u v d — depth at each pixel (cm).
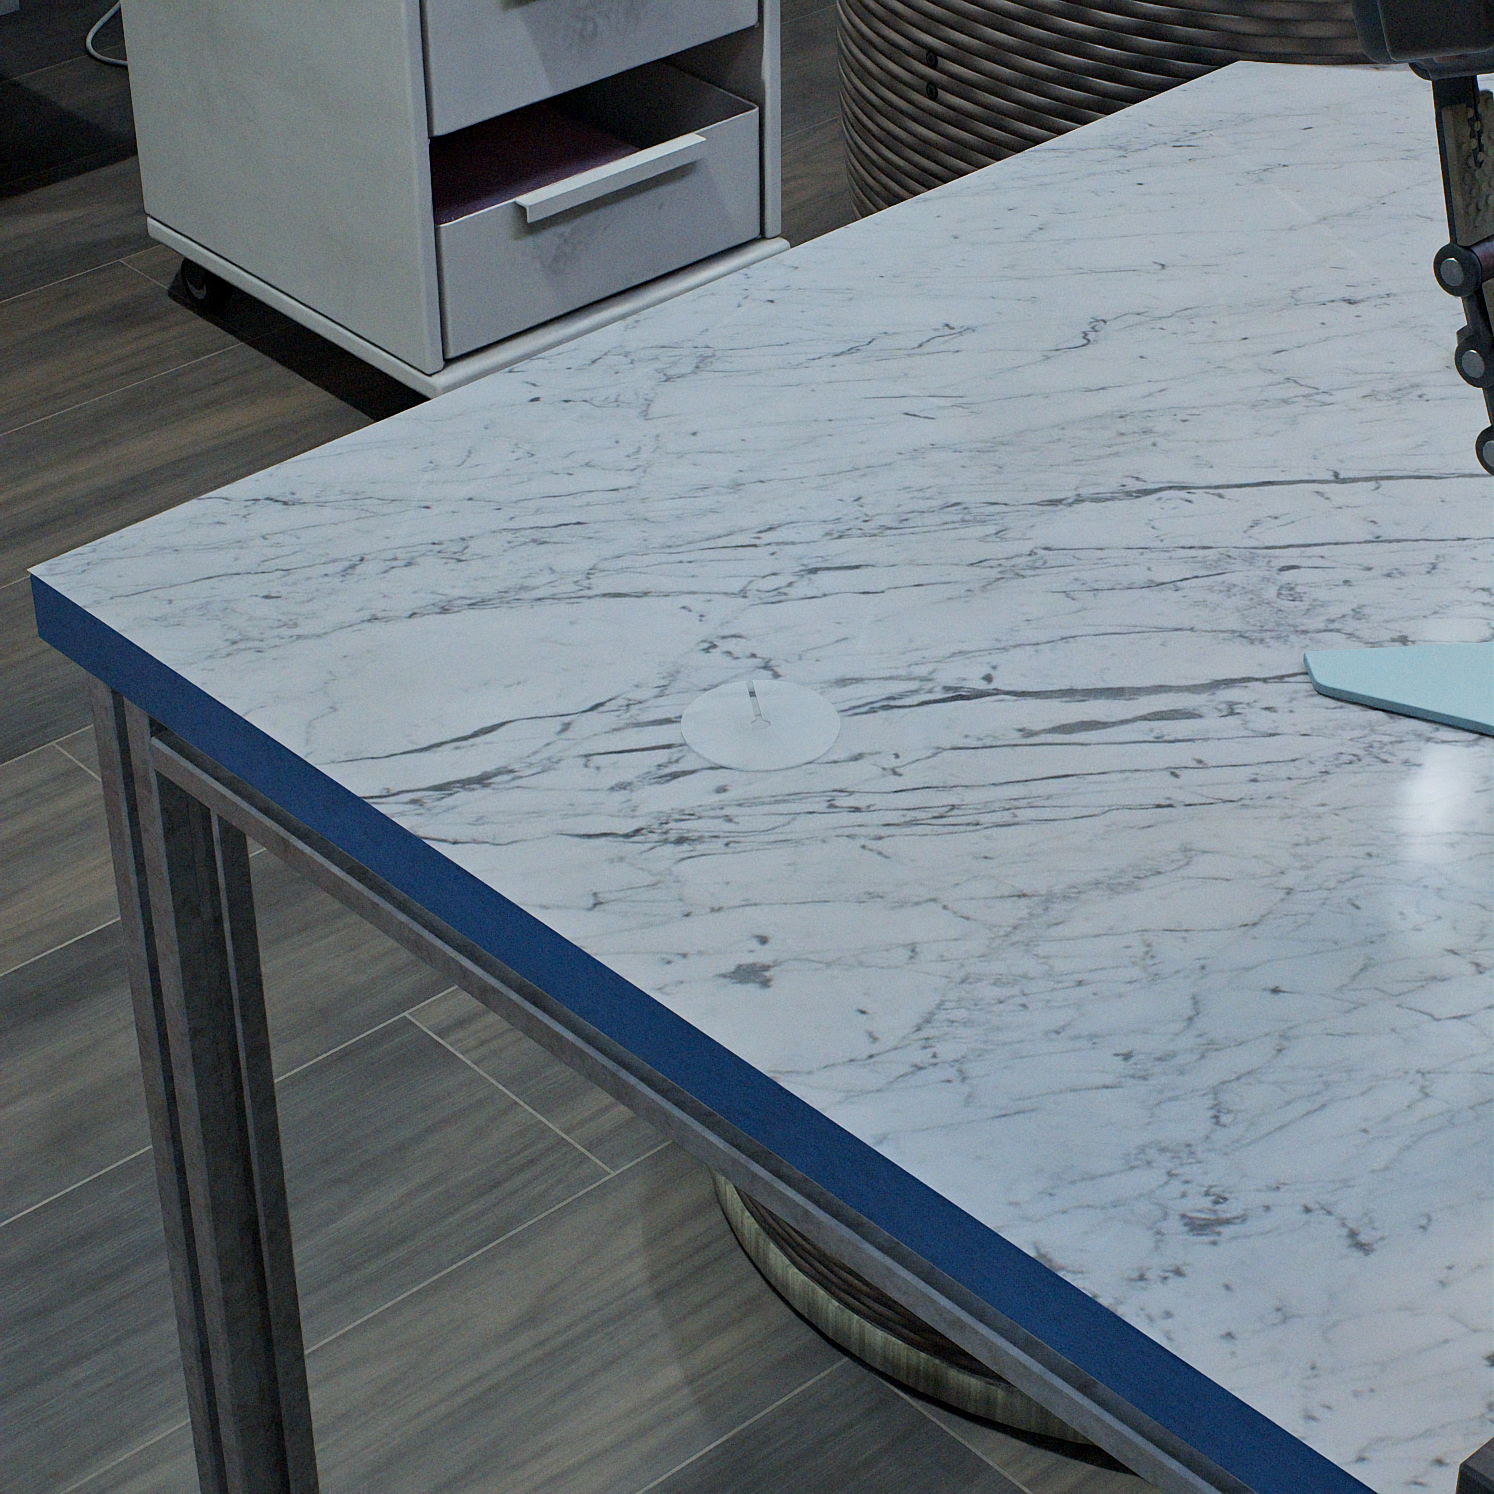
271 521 114.3
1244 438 118.3
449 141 280.5
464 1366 186.7
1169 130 139.4
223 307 290.8
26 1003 213.2
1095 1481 179.3
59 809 230.4
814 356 123.6
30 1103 205.3
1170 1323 82.6
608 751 103.0
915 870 97.9
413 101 249.2
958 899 96.7
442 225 256.5
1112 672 106.3
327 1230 195.8
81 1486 179.7
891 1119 88.9
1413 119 140.0
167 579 111.4
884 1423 182.9
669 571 111.5
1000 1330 89.3
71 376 280.9
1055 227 132.1
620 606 109.7
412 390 278.4
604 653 107.5
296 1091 206.0
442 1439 182.3
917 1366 183.0
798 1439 182.0
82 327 288.1
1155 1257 84.6
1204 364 122.8
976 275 128.8
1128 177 135.7
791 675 106.3
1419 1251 84.6
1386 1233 85.2
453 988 214.0
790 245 299.5
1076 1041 91.5
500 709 104.9
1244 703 104.8
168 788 114.1
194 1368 130.8
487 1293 191.4
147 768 113.4
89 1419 183.7
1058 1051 91.1
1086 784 101.3
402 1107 204.6
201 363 282.6
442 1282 192.2
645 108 284.9
